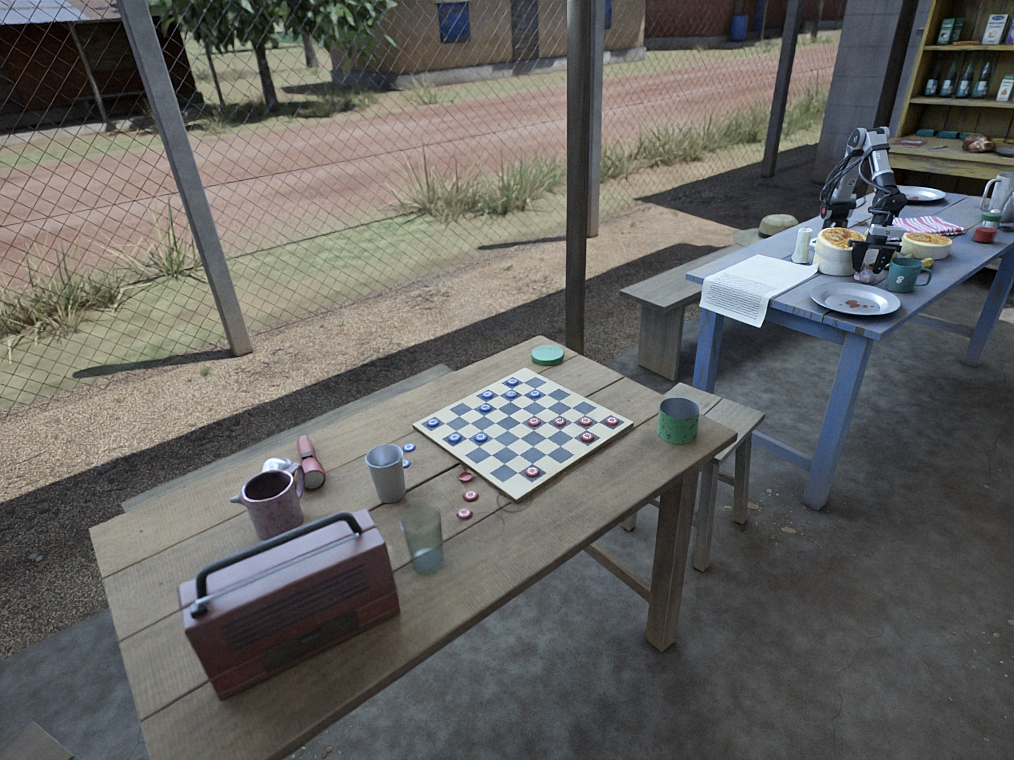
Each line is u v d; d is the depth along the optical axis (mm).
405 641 926
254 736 814
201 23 10759
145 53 2601
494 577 1022
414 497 1205
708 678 1616
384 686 887
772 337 3211
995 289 2672
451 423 1396
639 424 1374
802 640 1695
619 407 1435
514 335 3409
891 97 3995
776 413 2624
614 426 1350
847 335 1802
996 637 1670
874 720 1499
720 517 2116
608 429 1342
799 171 6210
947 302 3449
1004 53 3428
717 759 1442
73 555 2140
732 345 3162
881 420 2540
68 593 1994
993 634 1676
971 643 1659
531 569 1033
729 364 2999
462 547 1084
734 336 3245
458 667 1684
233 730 823
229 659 828
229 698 863
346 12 11235
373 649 918
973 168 3305
